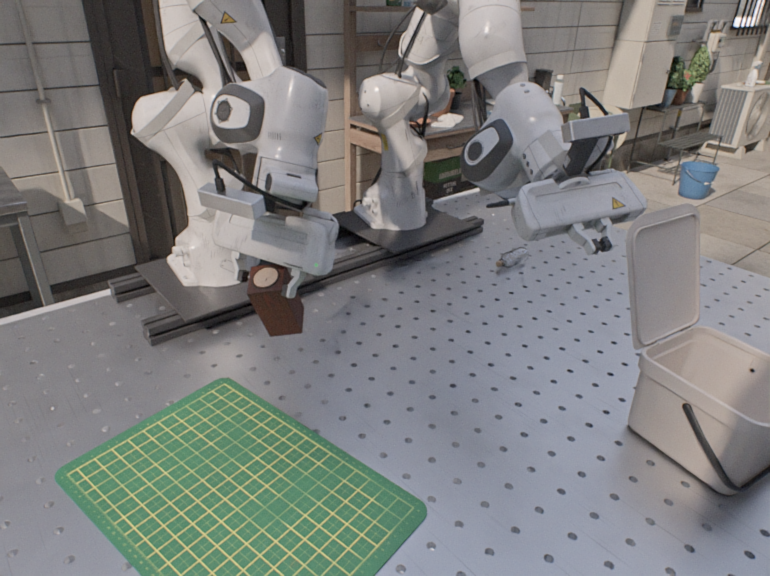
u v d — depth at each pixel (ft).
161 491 2.494
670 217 2.758
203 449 2.725
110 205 7.582
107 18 6.767
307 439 2.801
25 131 6.645
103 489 2.496
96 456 2.668
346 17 8.547
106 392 3.099
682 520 2.433
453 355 3.492
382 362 3.408
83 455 2.672
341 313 3.909
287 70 2.523
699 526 2.408
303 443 2.776
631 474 2.660
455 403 3.087
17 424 2.860
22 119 6.581
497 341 3.643
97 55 6.775
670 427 2.684
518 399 3.130
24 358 3.358
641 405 2.805
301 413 2.996
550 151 2.722
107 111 7.078
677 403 2.609
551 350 3.566
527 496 2.529
